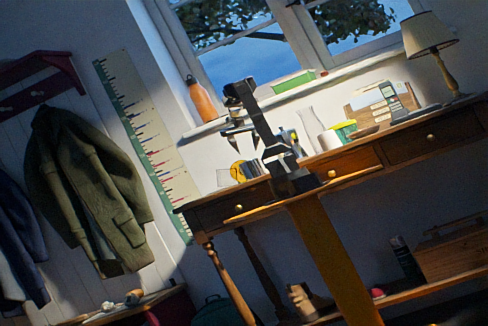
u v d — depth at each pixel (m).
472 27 3.087
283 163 2.568
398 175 3.257
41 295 3.643
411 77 3.178
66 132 3.471
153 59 3.420
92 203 3.489
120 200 3.458
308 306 3.055
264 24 3.495
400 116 2.899
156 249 3.550
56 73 3.506
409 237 3.289
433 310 3.198
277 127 3.342
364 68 3.216
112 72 3.474
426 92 3.174
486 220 3.074
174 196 3.501
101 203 3.480
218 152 3.421
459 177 3.200
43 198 3.577
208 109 3.431
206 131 3.417
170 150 3.469
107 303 3.299
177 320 3.355
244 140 3.385
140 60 3.435
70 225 3.534
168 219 3.527
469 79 3.125
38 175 3.564
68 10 3.477
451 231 3.244
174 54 3.589
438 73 3.150
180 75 3.588
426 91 3.173
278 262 3.440
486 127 2.732
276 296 3.393
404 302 3.319
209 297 3.544
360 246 3.344
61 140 3.491
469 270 2.911
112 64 3.468
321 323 2.995
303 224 2.563
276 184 2.555
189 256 3.533
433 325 2.891
